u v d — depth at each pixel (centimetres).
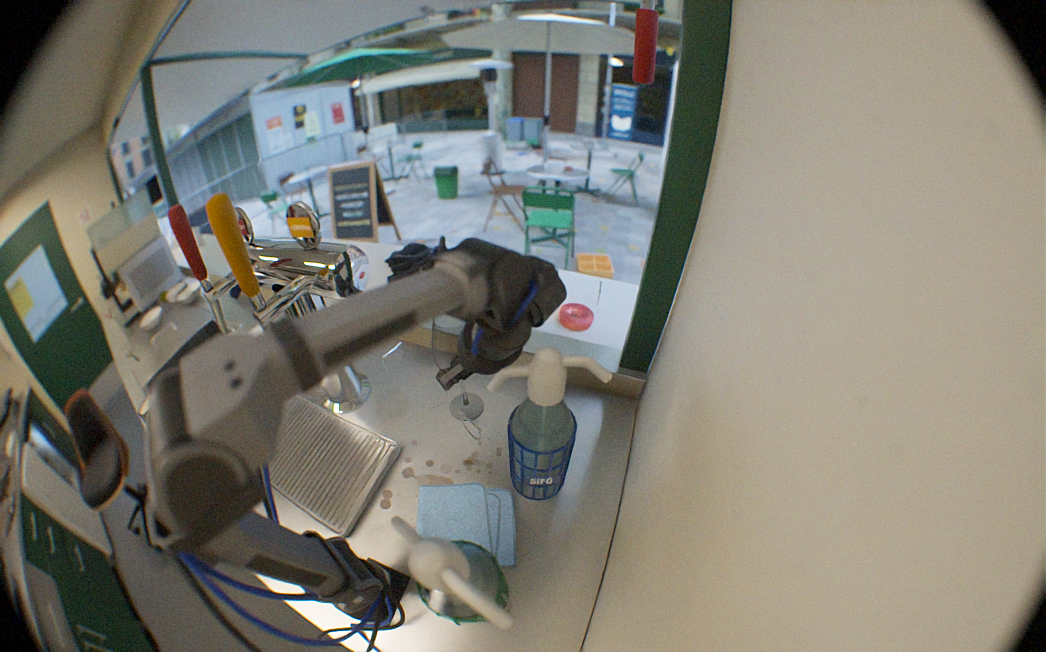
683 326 40.7
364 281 42.8
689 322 37.7
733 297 23.5
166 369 81.8
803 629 5.5
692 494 21.7
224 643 63.9
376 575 33.4
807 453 9.9
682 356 37.7
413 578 40.5
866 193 7.4
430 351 77.1
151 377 63.8
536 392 35.5
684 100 31.6
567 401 66.8
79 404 59.1
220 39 57.6
